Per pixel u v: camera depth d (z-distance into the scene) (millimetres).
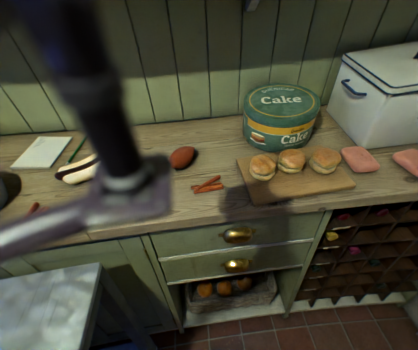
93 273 612
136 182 174
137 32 723
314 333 1232
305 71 858
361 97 734
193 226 674
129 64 775
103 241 670
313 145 788
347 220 781
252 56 802
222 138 837
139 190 177
